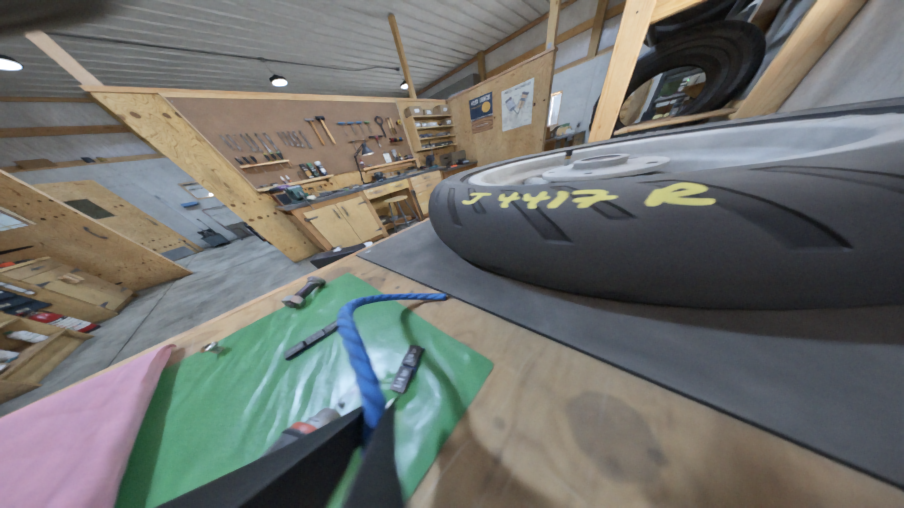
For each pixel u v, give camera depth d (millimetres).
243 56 3074
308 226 1893
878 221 63
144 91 1357
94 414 141
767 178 73
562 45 3854
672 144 258
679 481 73
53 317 1697
